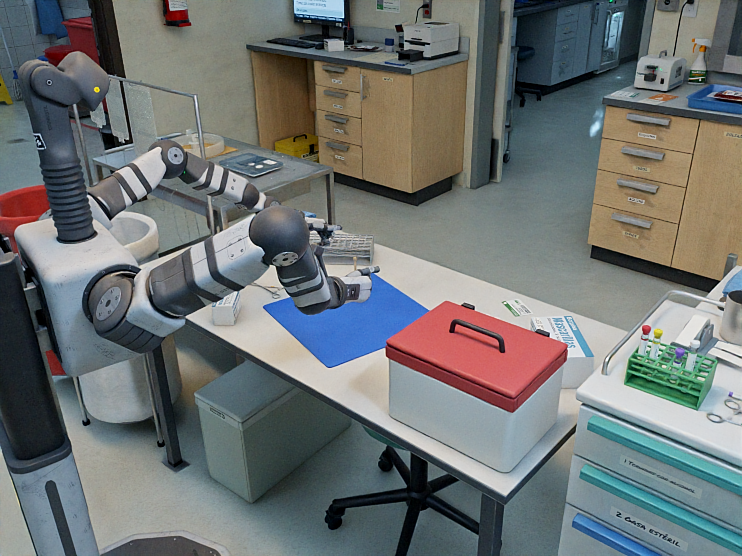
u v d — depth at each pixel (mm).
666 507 1226
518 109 6850
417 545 2159
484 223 4370
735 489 1120
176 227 4411
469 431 1380
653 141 3378
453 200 4729
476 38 4484
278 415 2298
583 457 1332
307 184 2856
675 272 3610
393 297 1995
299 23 5411
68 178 1195
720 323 1473
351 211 4591
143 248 2311
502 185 4968
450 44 4454
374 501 2174
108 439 2627
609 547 1365
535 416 1385
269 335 1833
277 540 2187
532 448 1429
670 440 1199
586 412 1282
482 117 4700
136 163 1553
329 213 2841
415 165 4496
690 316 1501
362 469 2458
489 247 4057
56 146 1175
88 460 2528
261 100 5287
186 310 1108
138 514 2294
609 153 3548
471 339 1437
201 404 2271
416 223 4392
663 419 1201
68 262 1174
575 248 4022
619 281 3657
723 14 3401
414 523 2085
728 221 3278
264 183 2608
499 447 1343
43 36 7828
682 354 1228
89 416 2751
